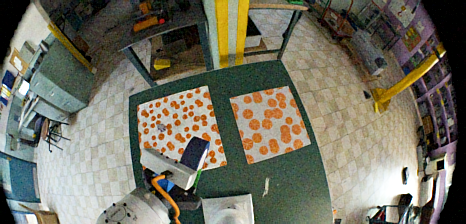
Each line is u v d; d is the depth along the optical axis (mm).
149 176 241
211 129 564
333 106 1453
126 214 133
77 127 1425
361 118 1407
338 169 1249
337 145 1323
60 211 1008
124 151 1337
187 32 1374
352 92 1515
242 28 552
